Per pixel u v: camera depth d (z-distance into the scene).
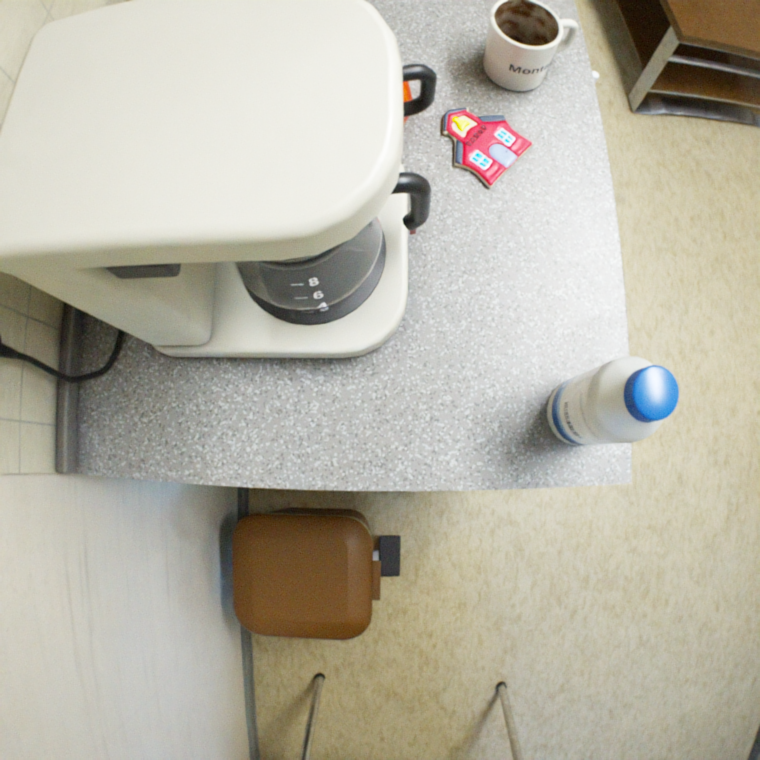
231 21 0.288
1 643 0.421
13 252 0.274
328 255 0.449
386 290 0.573
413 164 0.637
